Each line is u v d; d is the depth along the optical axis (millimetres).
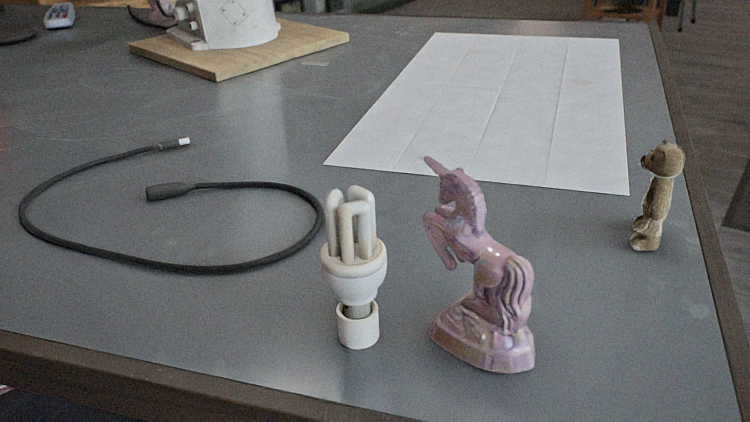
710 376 399
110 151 751
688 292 473
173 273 524
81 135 799
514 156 688
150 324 468
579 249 528
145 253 553
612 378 401
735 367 404
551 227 560
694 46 3915
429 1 5384
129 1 2623
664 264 505
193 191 651
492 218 578
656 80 882
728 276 487
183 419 425
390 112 818
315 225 568
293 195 634
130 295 500
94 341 454
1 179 697
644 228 519
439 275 505
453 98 853
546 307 465
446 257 417
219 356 435
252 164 702
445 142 728
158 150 747
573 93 849
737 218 2148
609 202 594
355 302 414
